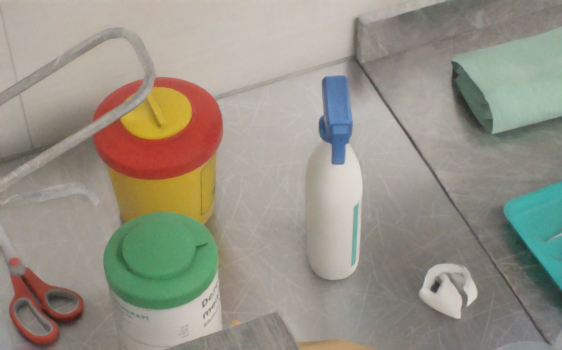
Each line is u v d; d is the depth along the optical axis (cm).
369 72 165.5
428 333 138.0
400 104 161.5
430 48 168.3
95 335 138.7
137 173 136.5
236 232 148.0
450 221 148.4
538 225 147.5
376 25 162.4
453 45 168.6
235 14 154.5
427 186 152.1
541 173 153.2
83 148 157.4
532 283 142.2
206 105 141.2
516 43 162.3
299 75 166.4
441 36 168.6
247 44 158.8
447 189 151.9
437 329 138.3
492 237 146.7
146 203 141.7
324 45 164.2
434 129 158.4
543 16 172.1
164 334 126.9
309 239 140.8
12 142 155.2
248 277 143.5
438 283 142.4
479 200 150.5
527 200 147.9
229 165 155.0
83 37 147.9
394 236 147.1
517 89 156.0
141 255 124.3
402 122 159.4
